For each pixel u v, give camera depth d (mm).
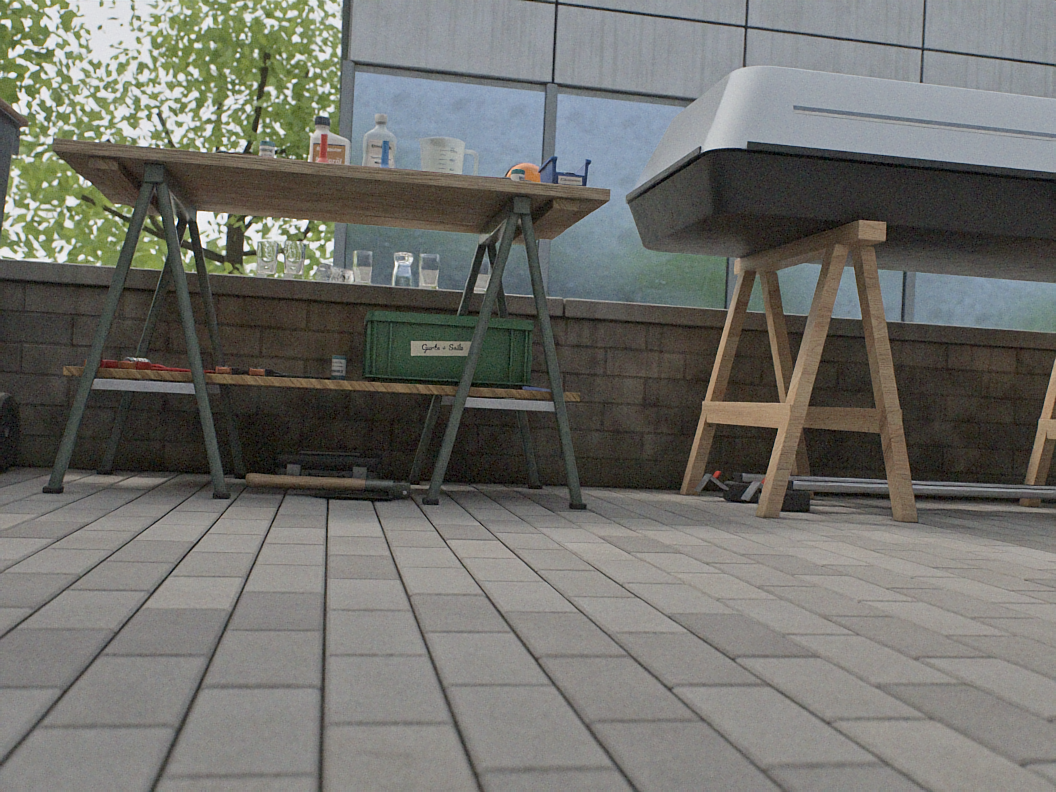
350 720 765
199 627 1037
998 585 1573
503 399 2354
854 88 2436
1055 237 2498
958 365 3287
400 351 2427
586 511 2346
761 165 2322
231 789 623
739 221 2456
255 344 2877
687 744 749
